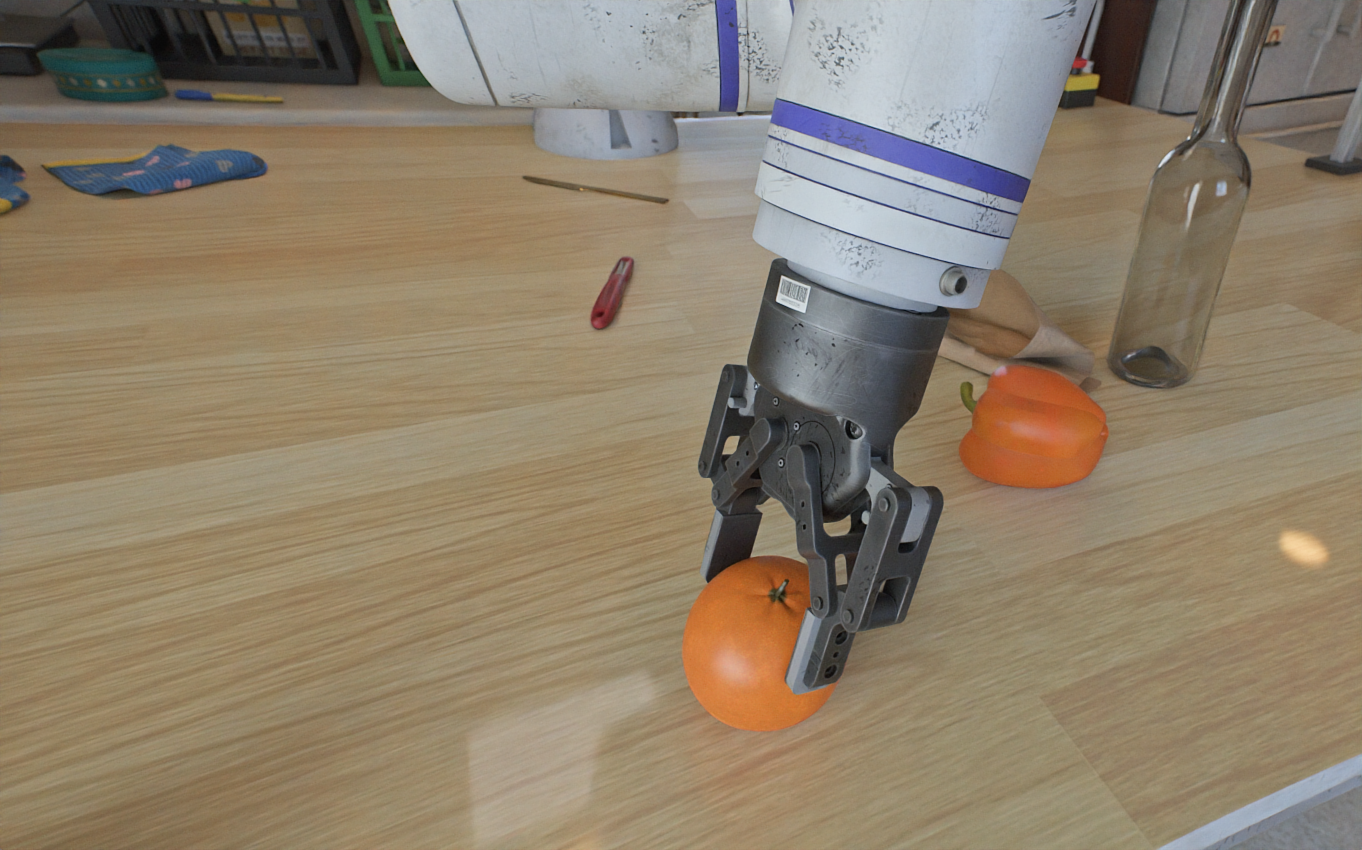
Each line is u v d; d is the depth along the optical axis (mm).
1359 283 857
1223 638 433
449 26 326
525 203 981
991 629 429
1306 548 498
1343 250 939
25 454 537
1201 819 350
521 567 458
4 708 388
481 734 371
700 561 464
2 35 1655
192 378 616
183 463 532
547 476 528
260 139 1116
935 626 429
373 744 368
